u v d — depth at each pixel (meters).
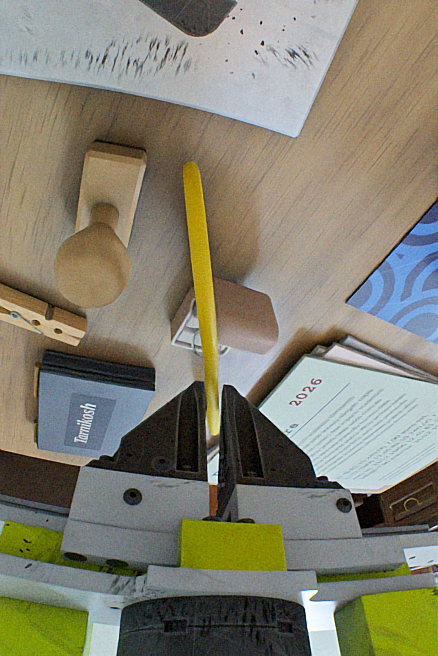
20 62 0.108
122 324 0.227
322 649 5.226
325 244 0.196
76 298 0.126
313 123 0.148
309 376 0.262
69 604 0.095
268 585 0.086
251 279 0.210
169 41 0.110
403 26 0.117
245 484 0.126
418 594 0.092
